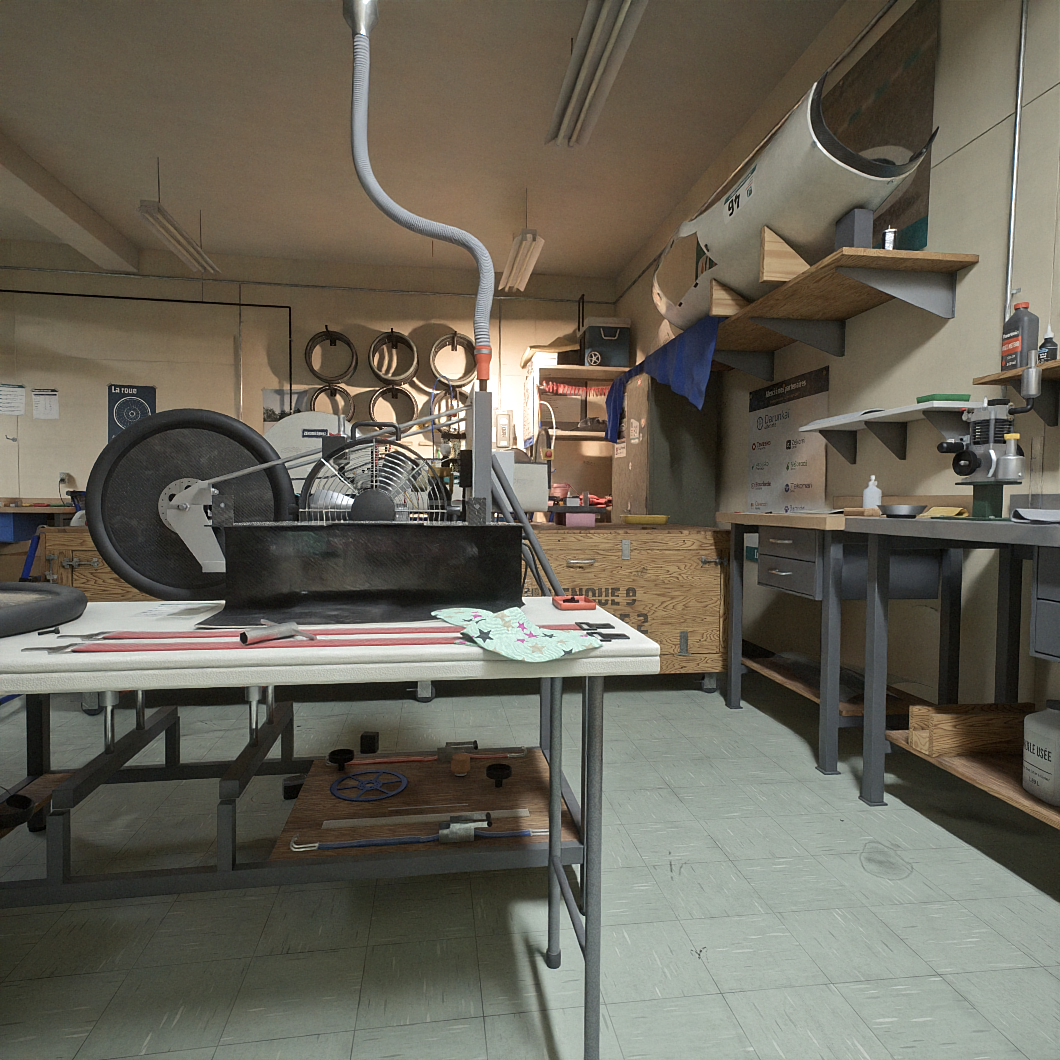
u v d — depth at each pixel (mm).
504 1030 1232
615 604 3249
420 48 3618
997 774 1863
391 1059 1169
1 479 6476
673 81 3875
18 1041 1213
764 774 2392
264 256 6705
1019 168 2304
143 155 4790
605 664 964
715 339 3423
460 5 3307
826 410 3374
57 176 5134
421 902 1614
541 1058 1173
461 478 1639
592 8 2718
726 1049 1197
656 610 3280
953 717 1980
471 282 7024
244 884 1455
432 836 1592
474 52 3643
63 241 6422
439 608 1255
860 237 2458
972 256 2453
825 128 2288
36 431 6501
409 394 6763
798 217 2612
